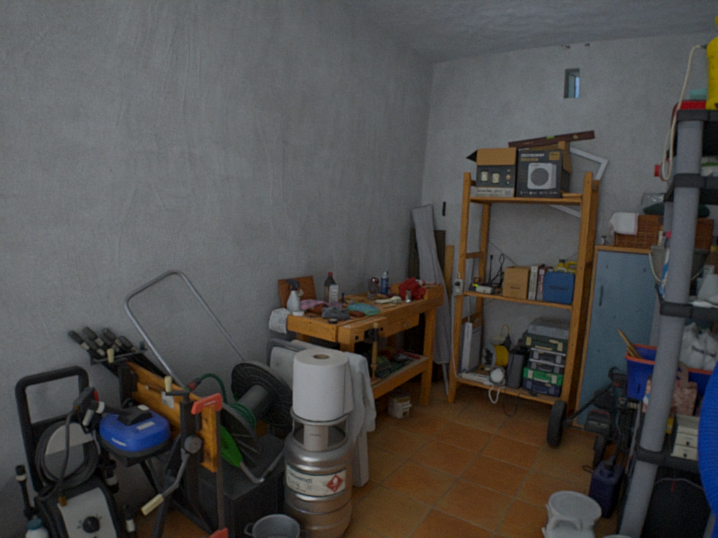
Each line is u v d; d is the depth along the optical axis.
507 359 3.291
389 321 2.640
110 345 1.706
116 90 1.632
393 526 1.901
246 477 1.816
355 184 3.048
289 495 1.743
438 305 3.220
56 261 1.526
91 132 1.579
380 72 3.095
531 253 3.378
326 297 2.741
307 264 2.719
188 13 1.818
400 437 2.759
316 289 2.821
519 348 3.091
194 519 1.653
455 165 3.702
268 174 2.375
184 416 1.381
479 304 3.610
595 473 1.967
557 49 3.129
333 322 2.220
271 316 2.445
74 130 1.524
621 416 2.457
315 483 1.678
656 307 2.065
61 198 1.517
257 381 1.928
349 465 1.760
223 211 2.152
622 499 1.967
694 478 1.469
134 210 1.770
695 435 1.349
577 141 3.109
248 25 2.096
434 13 2.770
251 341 2.394
